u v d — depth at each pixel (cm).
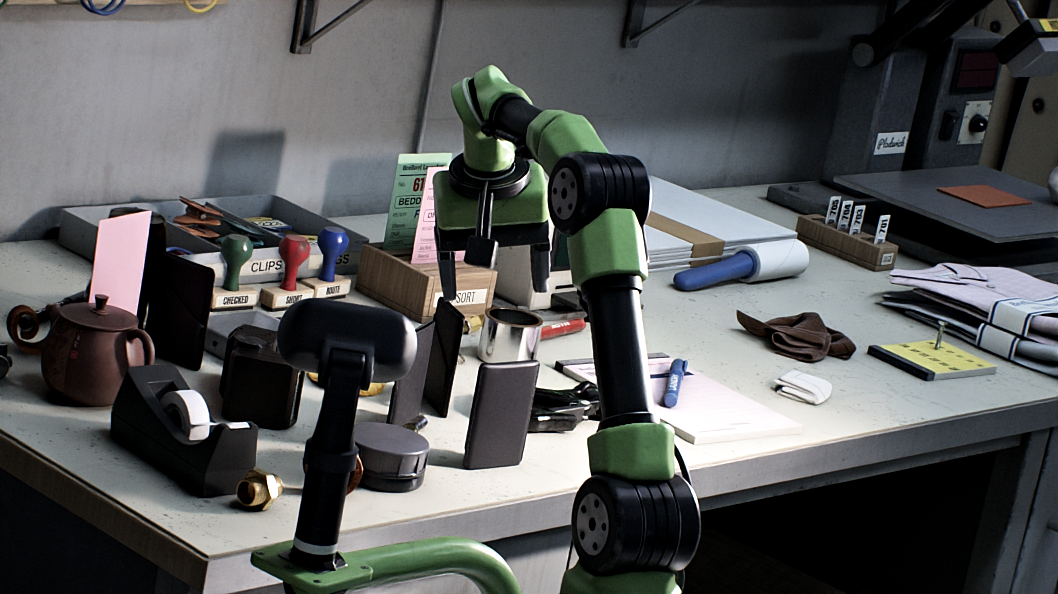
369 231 318.2
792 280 332.0
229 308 279.1
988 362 309.3
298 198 316.8
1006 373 310.0
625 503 203.1
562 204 211.8
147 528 221.8
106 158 294.4
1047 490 315.9
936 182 365.3
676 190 352.9
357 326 174.4
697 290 319.7
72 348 242.0
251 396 246.7
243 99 305.6
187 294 258.2
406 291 288.2
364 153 322.0
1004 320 315.3
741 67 367.5
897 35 362.8
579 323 293.8
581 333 294.5
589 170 209.5
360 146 321.2
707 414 272.7
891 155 372.8
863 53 366.1
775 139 378.1
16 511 236.2
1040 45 348.8
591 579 205.8
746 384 287.7
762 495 276.5
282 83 309.0
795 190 368.3
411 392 252.6
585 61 344.5
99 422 241.5
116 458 233.9
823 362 300.8
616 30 346.8
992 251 356.0
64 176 291.1
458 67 328.5
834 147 372.9
